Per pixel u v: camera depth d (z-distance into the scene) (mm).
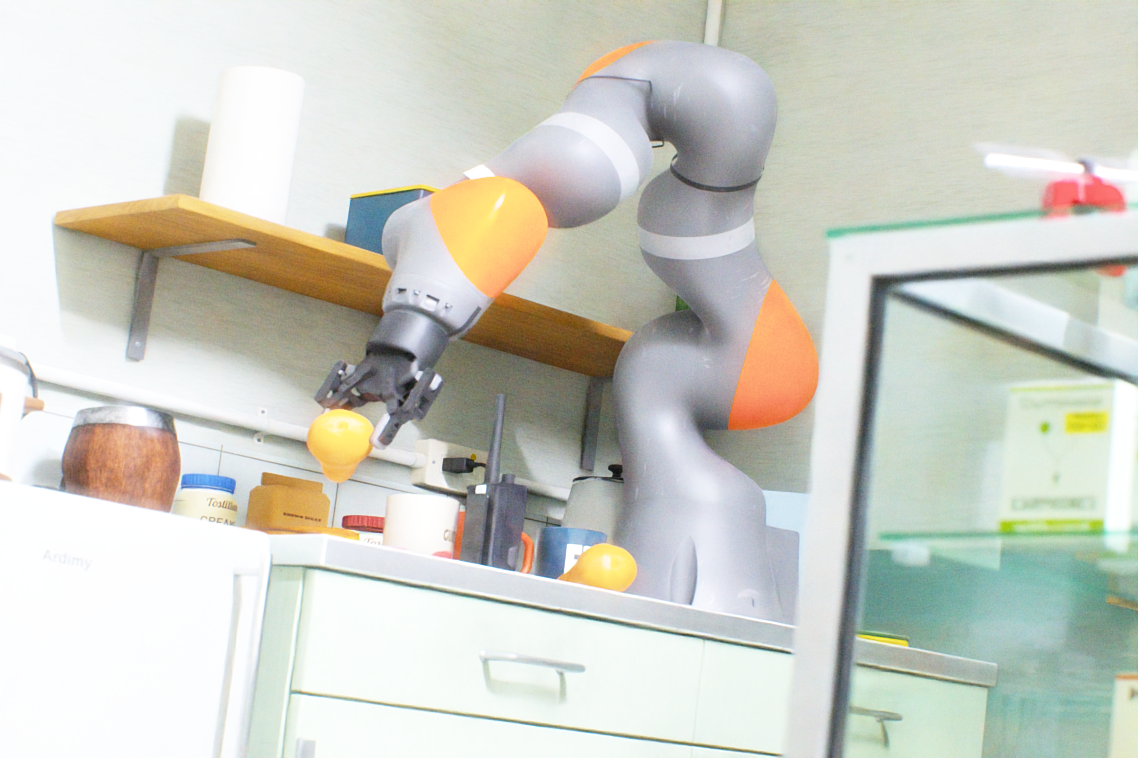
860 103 3914
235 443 3309
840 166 3909
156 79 3244
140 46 3227
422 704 2721
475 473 3593
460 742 2760
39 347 3086
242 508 3295
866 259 1548
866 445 1527
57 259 3113
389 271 3219
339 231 3467
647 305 3935
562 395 3780
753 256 3221
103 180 3173
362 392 2809
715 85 3048
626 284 3901
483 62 3696
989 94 3773
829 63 3968
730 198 3138
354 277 3268
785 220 3949
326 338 3438
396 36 3568
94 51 3172
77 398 3124
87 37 3165
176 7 3275
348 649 2647
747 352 3230
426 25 3614
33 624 2384
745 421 3287
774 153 3992
